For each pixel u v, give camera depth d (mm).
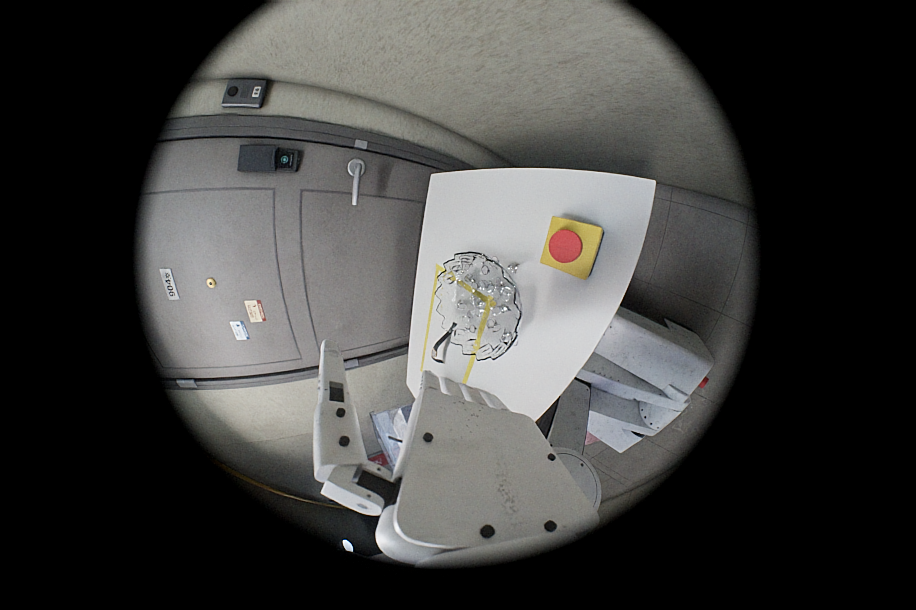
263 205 356
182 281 205
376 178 551
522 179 291
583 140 447
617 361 383
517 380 304
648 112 189
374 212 587
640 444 343
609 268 188
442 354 521
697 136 134
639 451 327
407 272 750
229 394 316
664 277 459
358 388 756
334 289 573
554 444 216
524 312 300
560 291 247
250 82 183
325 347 104
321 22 118
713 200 246
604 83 191
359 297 645
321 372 74
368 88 368
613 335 409
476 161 781
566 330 236
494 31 164
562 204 239
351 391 732
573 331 226
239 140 247
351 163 477
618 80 164
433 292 545
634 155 377
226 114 186
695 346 215
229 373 329
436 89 376
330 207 490
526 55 203
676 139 195
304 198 431
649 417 244
